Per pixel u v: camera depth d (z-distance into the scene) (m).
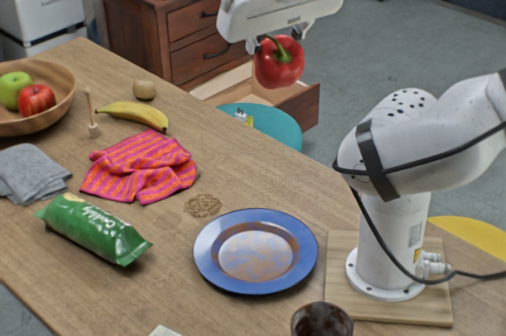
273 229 1.216
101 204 1.290
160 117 1.455
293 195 1.304
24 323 2.381
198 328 1.059
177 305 1.095
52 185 1.311
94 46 1.779
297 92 3.025
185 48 2.813
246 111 2.057
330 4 1.098
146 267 1.161
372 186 0.897
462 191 2.908
